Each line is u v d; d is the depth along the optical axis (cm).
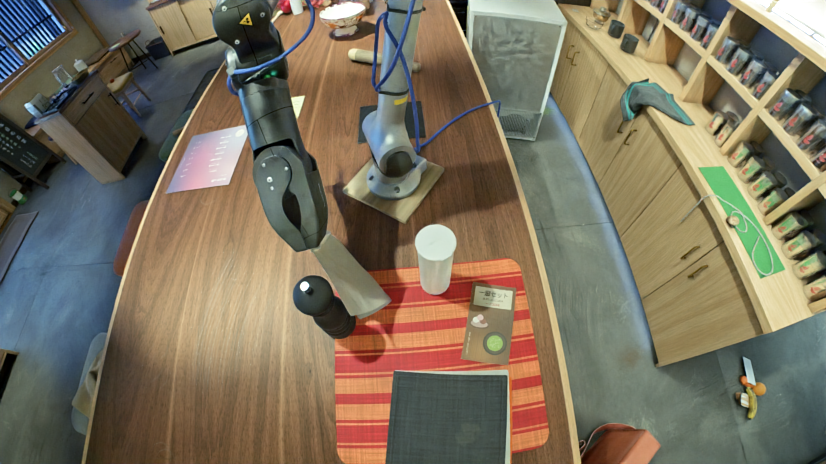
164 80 291.5
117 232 179.1
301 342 49.2
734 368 116.3
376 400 44.2
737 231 80.3
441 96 79.4
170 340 48.8
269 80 33.2
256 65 32.4
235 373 46.2
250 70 30.6
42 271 163.5
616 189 154.8
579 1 172.1
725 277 83.6
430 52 91.9
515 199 61.9
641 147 128.2
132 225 97.1
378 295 48.9
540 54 145.5
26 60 206.1
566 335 137.2
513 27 135.3
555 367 45.4
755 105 78.5
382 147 51.3
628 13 142.3
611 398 119.5
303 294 37.2
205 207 64.6
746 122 84.0
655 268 125.5
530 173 186.8
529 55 147.3
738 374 114.3
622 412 115.4
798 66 59.6
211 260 57.5
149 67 322.5
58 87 248.4
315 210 36.5
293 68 92.2
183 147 76.6
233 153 73.0
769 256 74.4
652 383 120.1
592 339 134.9
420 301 52.2
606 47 140.6
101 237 177.7
